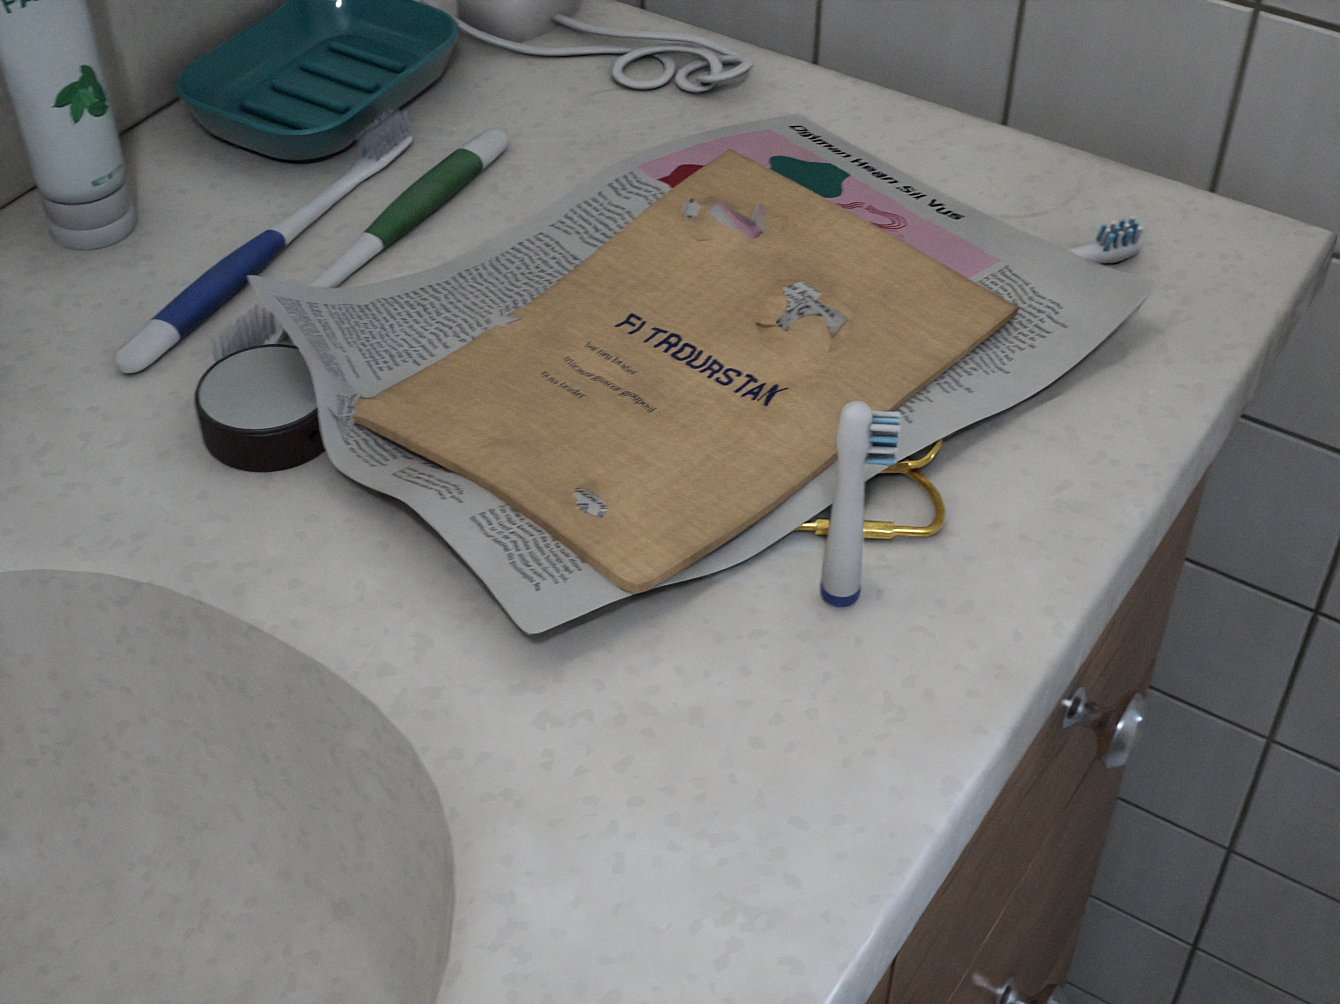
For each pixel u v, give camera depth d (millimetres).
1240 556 966
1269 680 1007
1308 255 739
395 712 565
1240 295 719
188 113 816
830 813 532
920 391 658
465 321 700
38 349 691
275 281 670
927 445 636
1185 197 769
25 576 614
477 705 562
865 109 820
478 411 648
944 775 543
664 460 626
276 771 631
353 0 857
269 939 647
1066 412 666
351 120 774
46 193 722
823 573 589
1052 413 666
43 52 678
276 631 591
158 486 635
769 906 509
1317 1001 1146
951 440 654
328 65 836
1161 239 747
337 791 613
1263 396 897
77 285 721
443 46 814
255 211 759
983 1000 872
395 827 592
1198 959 1187
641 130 807
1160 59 820
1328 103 788
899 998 683
